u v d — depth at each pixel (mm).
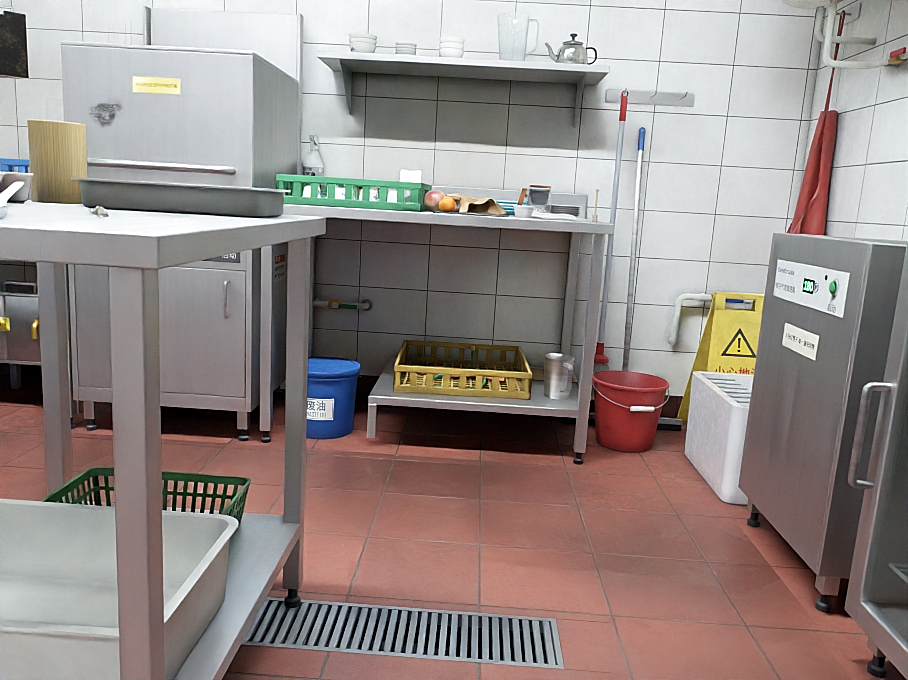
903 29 2385
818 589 1737
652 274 3175
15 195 1275
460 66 2800
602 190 3119
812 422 1766
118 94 2429
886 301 1570
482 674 1432
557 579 1811
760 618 1689
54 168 1377
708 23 2981
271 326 2581
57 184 1384
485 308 3233
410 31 3034
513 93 3062
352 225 3190
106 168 2475
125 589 828
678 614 1686
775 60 2996
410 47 2872
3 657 956
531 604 1692
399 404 2613
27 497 2097
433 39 3036
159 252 737
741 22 2975
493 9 3005
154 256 736
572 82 3015
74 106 2442
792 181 3082
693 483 2507
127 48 2404
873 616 1421
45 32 3096
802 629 1655
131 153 2462
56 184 1383
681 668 1487
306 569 1789
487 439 2841
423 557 1882
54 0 3071
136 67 2410
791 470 1863
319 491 2257
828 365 1705
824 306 1738
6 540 1288
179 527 1272
